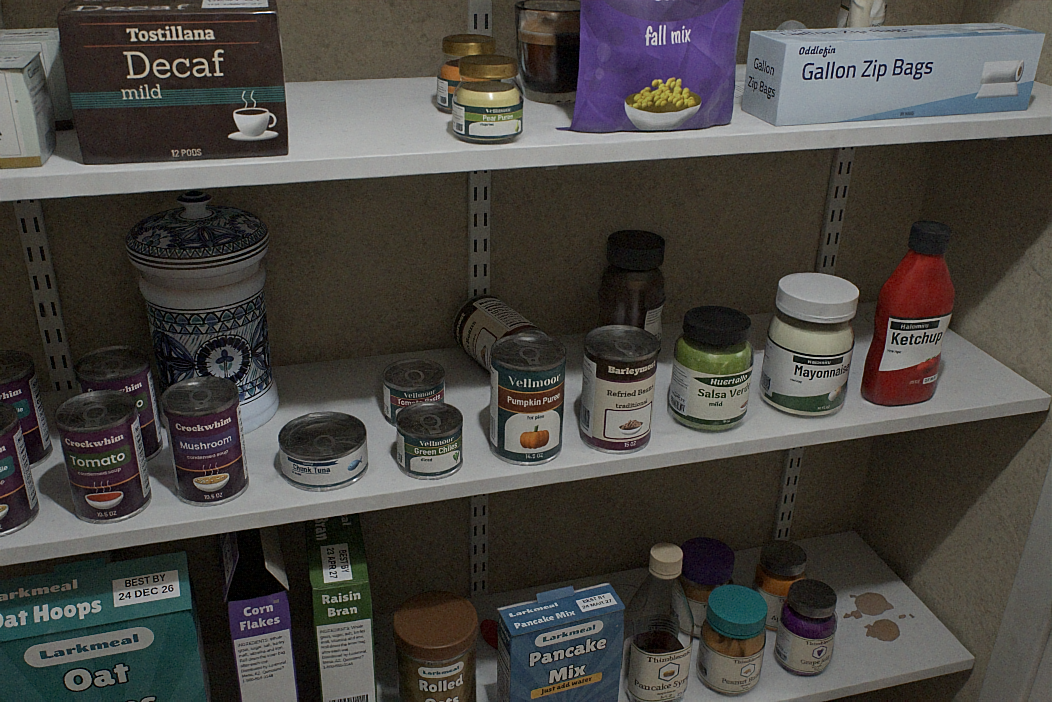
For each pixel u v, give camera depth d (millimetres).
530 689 1142
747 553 1534
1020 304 1213
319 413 1022
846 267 1378
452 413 1008
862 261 1381
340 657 1051
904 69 945
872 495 1552
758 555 1530
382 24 1068
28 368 963
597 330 1045
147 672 997
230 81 776
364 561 1048
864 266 1386
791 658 1297
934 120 965
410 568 1395
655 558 1178
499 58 857
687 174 1247
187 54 760
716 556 1339
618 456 1033
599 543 1472
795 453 1487
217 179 794
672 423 1094
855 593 1457
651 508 1470
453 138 871
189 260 946
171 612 975
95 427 870
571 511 1431
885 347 1108
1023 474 1238
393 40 1078
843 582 1478
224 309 988
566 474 1018
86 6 766
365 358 1215
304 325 1193
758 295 1357
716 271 1322
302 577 1351
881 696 1587
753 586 1375
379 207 1155
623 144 878
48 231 1065
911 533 1468
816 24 1207
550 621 1117
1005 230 1224
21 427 969
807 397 1090
